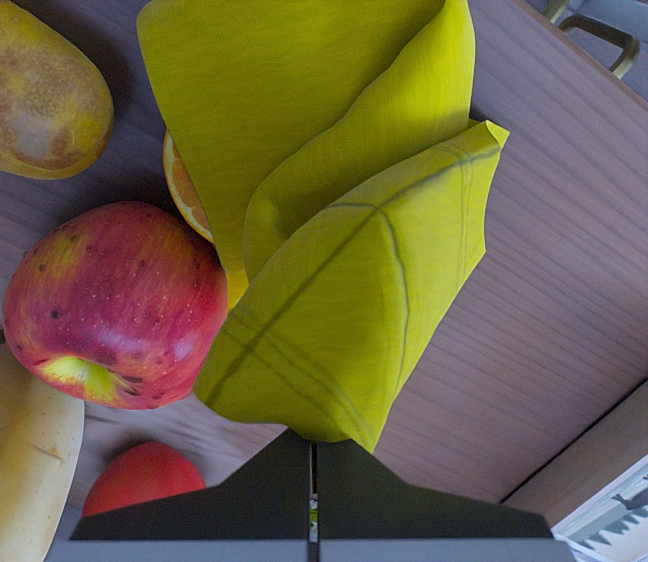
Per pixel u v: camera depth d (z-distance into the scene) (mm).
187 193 202
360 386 135
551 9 325
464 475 346
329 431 128
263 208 186
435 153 177
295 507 97
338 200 158
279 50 176
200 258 209
